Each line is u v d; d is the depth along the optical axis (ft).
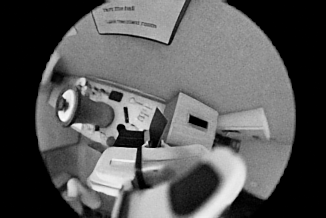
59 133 1.482
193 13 0.169
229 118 1.139
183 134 0.973
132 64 0.762
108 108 1.212
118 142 0.641
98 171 0.212
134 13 0.188
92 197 0.595
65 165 2.209
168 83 1.012
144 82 1.144
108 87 1.490
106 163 0.270
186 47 0.432
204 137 1.058
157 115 0.747
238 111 0.982
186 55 0.507
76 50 0.390
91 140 3.360
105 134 1.390
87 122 0.759
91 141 3.352
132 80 1.155
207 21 0.189
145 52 0.564
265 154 1.638
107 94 1.475
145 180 0.256
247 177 2.027
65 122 0.389
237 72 0.428
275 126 0.629
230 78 0.530
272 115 0.514
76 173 2.507
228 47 0.287
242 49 0.235
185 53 0.490
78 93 0.464
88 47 0.419
